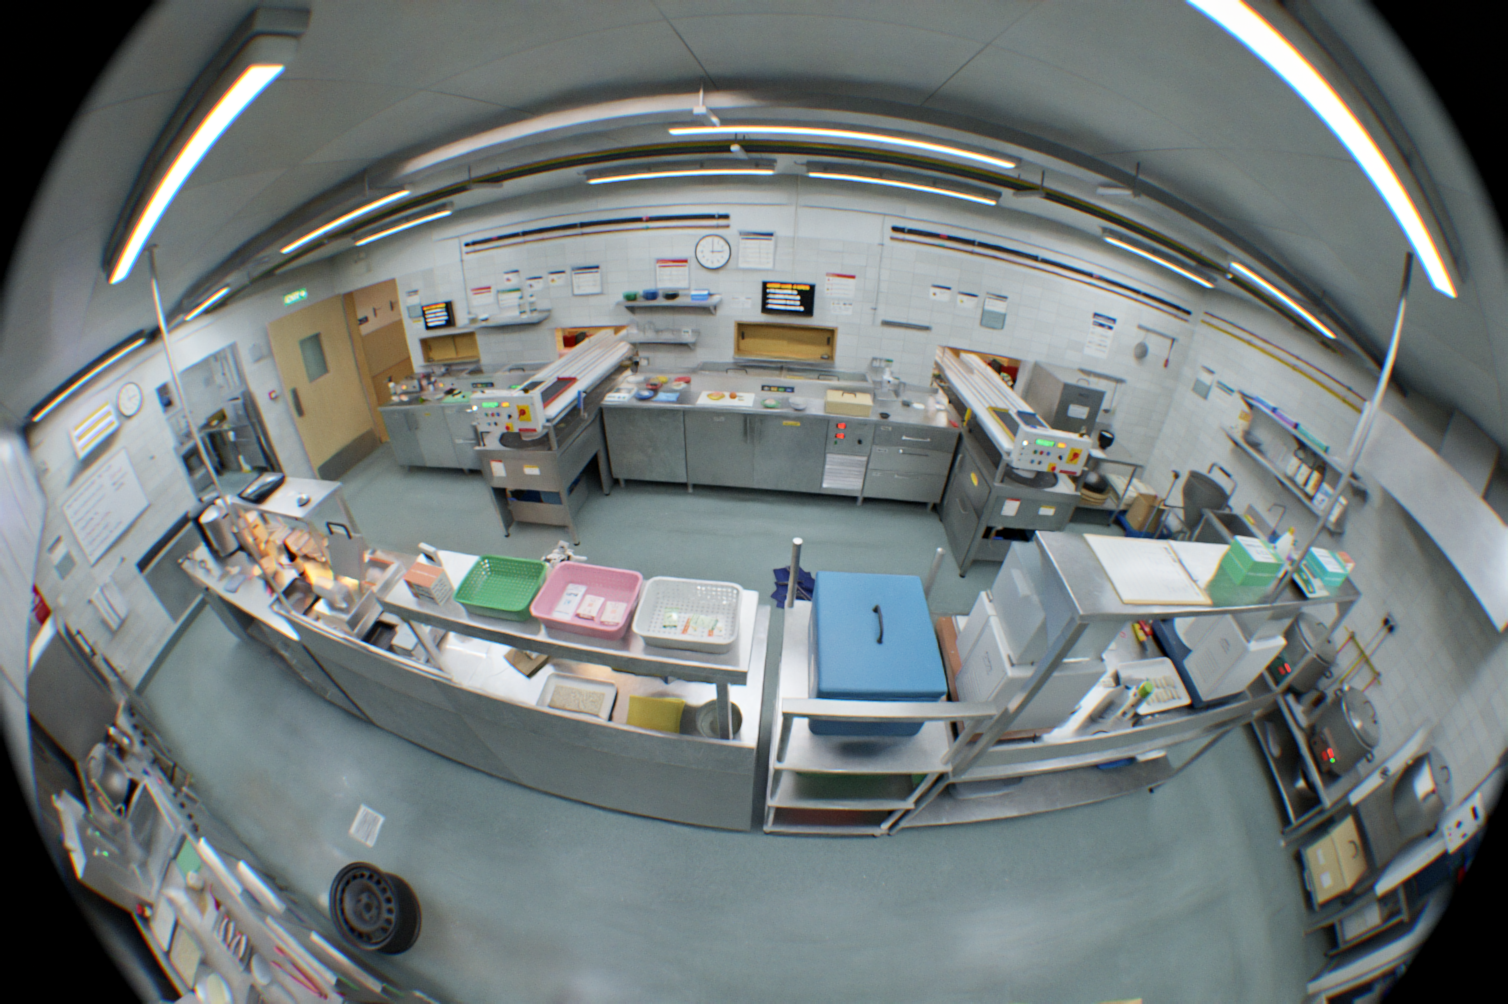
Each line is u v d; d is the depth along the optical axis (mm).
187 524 1844
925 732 1242
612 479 3862
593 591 1079
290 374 2955
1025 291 3179
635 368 3937
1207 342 2825
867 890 1455
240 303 2097
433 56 399
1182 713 1192
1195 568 795
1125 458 3313
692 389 3585
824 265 3300
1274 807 1150
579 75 716
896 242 3120
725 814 1474
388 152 844
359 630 1367
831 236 3154
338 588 1420
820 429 3387
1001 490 2654
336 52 225
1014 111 772
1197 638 1260
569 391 3106
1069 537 892
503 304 3609
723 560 3205
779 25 530
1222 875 998
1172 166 657
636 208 3103
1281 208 445
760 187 2965
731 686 1436
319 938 546
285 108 276
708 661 932
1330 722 975
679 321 3671
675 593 1064
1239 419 2441
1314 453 1592
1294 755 1271
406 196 1669
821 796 1397
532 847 1503
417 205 1680
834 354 3732
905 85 787
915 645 1211
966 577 3116
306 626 1159
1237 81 181
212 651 1718
